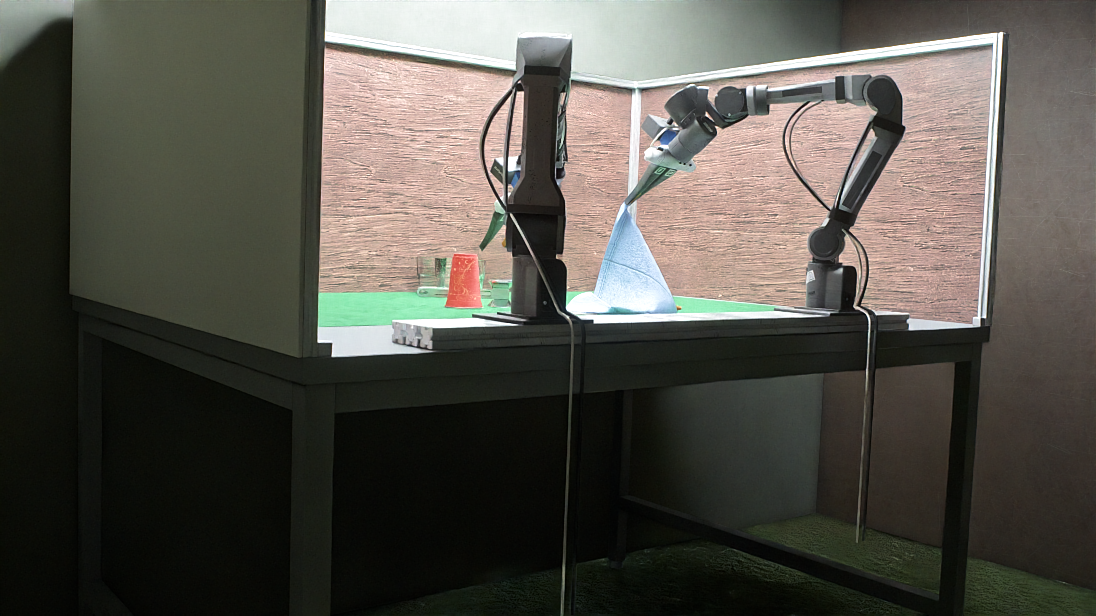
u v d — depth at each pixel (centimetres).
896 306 233.2
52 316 212.7
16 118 205.7
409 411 266.7
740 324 169.4
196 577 235.4
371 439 260.5
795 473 364.5
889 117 181.3
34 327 210.7
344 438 255.9
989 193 213.5
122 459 223.5
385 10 254.0
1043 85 304.8
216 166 142.1
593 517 308.0
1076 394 298.1
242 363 136.7
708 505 338.2
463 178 267.1
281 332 124.9
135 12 172.5
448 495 275.9
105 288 188.5
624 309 204.1
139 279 171.4
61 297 213.5
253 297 131.9
